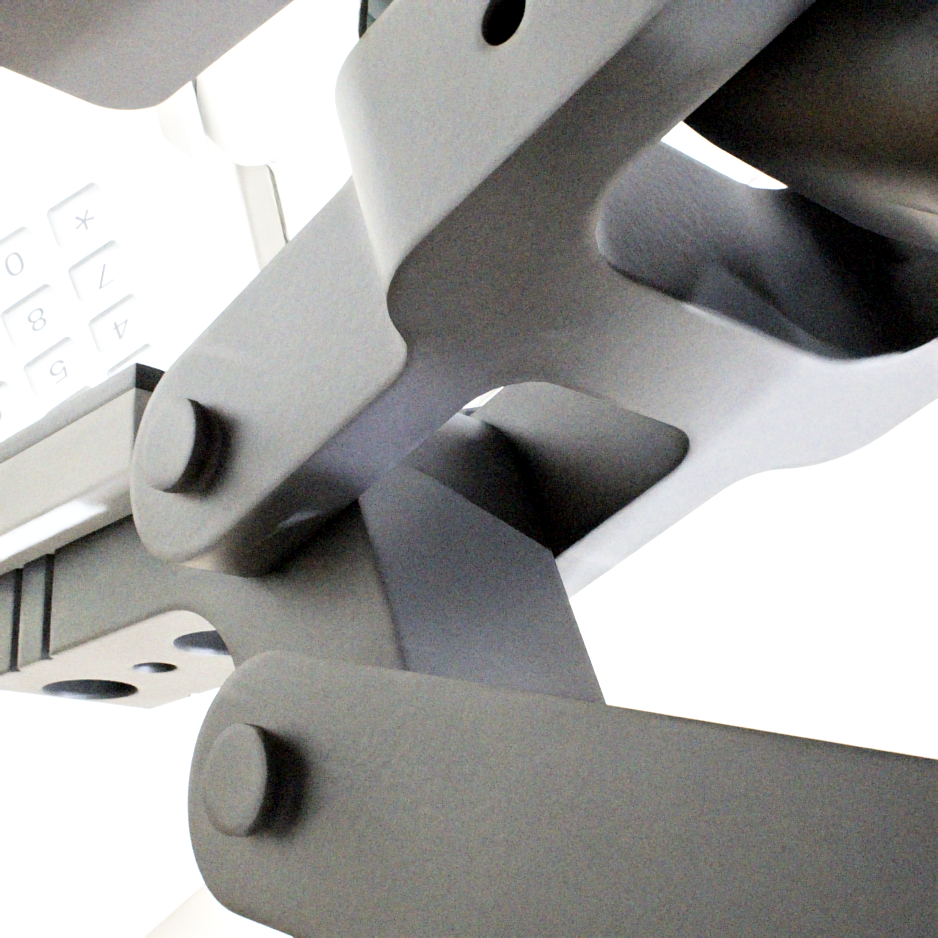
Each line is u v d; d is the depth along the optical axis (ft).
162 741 1.895
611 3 0.191
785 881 0.167
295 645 0.265
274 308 0.261
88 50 0.441
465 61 0.209
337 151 1.381
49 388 1.452
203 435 0.263
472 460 0.292
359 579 0.256
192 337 1.570
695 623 2.087
